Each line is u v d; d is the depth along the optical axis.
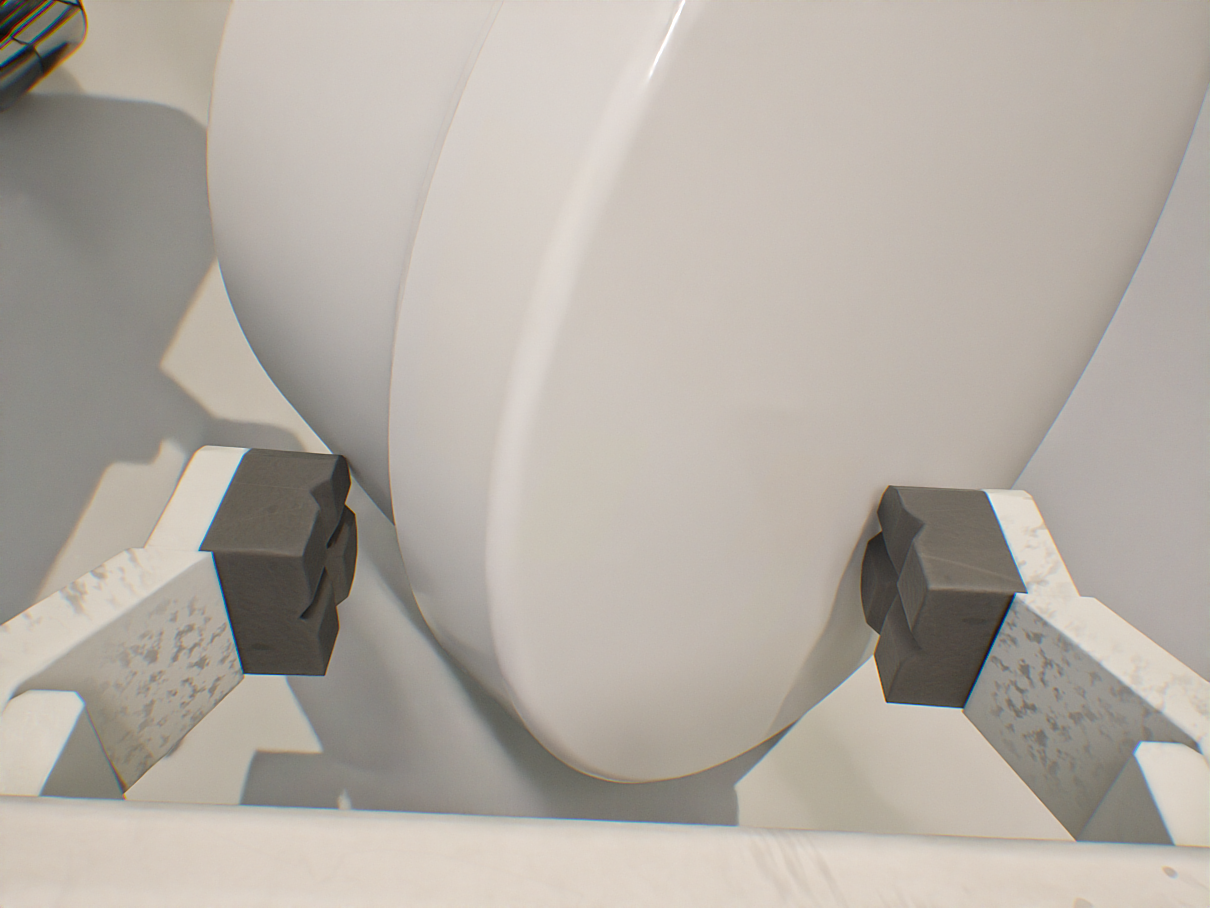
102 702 0.086
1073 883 0.063
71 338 0.203
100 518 0.192
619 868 0.061
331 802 0.180
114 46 0.224
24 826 0.061
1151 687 0.085
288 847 0.061
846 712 0.193
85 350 0.202
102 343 0.203
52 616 0.084
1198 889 0.063
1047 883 0.062
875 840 0.065
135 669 0.088
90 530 0.191
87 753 0.077
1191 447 0.216
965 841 0.065
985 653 0.100
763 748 0.189
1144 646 0.089
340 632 0.189
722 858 0.063
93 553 0.190
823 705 0.193
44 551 0.189
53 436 0.196
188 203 0.214
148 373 0.202
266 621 0.098
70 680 0.082
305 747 0.183
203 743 0.182
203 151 0.218
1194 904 0.062
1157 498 0.212
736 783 0.187
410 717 0.186
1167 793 0.077
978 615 0.097
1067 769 0.094
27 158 0.214
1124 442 0.215
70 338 0.203
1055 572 0.097
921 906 0.060
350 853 0.061
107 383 0.200
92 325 0.204
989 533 0.101
